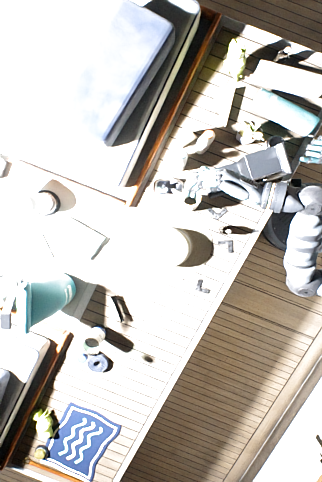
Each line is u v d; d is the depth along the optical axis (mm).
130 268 1097
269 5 1472
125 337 1138
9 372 1057
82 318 1138
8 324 782
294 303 1686
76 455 1228
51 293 941
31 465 1249
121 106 809
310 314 1688
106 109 808
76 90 806
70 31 878
